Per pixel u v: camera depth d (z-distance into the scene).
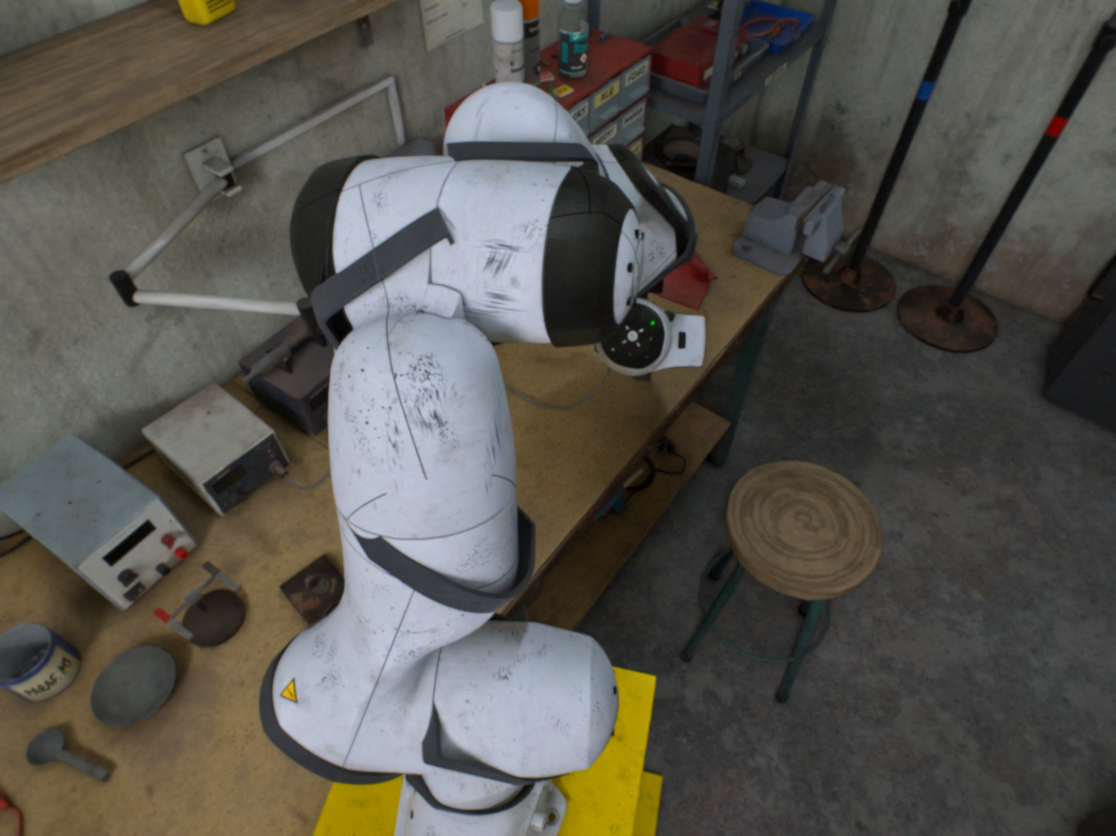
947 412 2.260
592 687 0.498
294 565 1.010
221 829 0.806
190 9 0.794
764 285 1.389
